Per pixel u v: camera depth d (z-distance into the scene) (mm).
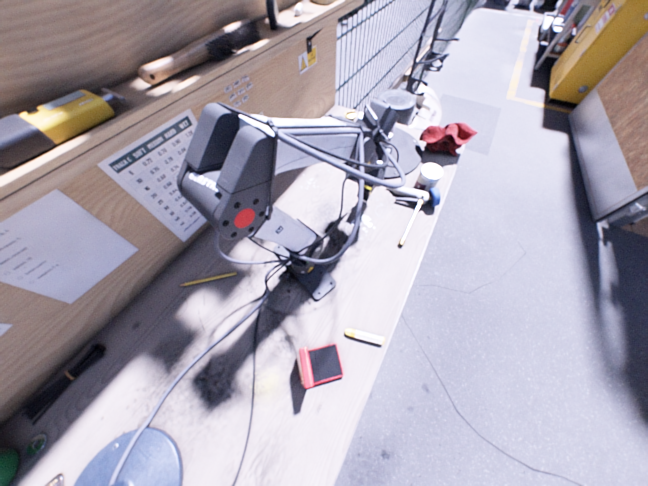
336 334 512
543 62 3247
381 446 1045
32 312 392
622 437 1060
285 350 494
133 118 298
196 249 631
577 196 1869
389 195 738
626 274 1498
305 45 701
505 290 1442
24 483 386
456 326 1326
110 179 409
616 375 1193
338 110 1012
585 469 1003
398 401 1136
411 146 858
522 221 1733
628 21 1996
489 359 1234
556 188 1918
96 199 403
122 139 297
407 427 1081
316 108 911
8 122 256
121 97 307
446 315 1360
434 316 1357
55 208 361
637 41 2048
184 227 594
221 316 534
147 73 338
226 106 232
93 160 280
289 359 485
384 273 591
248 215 251
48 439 416
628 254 1578
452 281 1475
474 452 1034
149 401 447
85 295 455
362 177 244
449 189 1915
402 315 1360
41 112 271
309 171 800
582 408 1118
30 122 260
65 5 288
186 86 337
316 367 465
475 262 1548
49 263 383
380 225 673
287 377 467
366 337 494
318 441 414
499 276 1493
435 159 832
